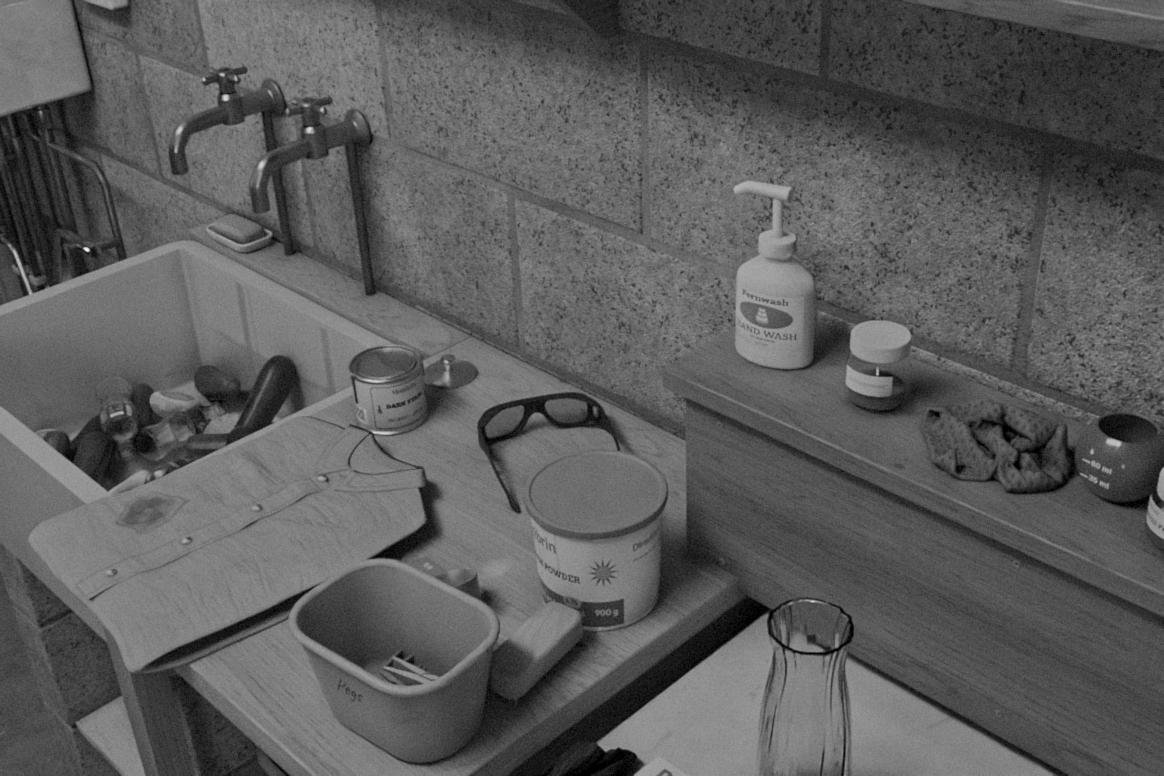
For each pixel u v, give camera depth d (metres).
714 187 1.406
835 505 1.231
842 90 1.246
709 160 1.397
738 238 1.410
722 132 1.369
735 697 1.292
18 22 2.253
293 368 1.999
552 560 1.285
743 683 1.307
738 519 1.336
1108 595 1.053
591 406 1.618
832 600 1.284
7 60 2.261
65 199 2.478
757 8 1.278
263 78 1.965
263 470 1.520
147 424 2.056
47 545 1.433
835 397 1.247
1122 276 1.114
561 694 1.242
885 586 1.225
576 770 1.172
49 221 2.797
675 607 1.338
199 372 2.167
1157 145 1.051
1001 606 1.136
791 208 1.342
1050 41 1.080
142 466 2.028
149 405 2.111
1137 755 1.093
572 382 1.717
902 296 1.286
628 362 1.619
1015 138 1.138
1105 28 0.851
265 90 1.943
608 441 1.594
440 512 1.490
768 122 1.321
